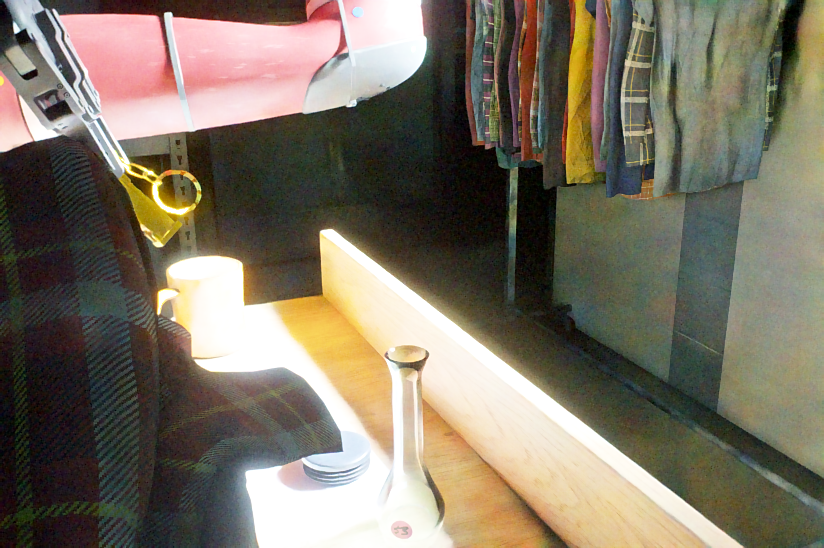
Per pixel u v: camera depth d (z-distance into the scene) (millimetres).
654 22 1778
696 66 1855
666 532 489
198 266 957
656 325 2775
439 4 4025
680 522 478
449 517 633
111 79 650
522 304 3488
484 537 609
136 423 151
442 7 4021
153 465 154
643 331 2845
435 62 4106
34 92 461
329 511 642
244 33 675
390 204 4185
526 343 3099
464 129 8021
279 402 224
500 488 669
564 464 587
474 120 2532
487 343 3105
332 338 968
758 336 2357
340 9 685
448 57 4127
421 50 729
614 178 1928
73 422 142
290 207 3991
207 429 182
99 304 167
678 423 2508
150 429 155
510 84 2246
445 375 763
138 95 660
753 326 2370
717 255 2463
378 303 907
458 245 4321
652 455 2337
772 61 1979
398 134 4090
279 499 658
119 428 147
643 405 2621
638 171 1944
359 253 986
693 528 471
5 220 181
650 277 2768
